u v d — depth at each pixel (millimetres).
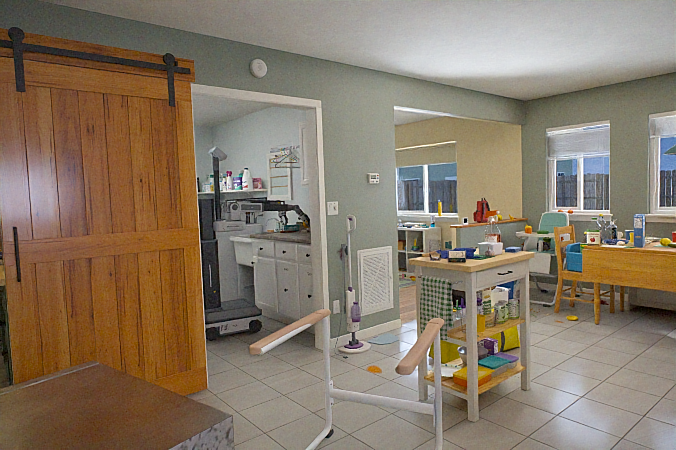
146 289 2829
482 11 2845
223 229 4103
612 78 4763
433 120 6966
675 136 4627
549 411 2635
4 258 2358
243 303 4491
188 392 3006
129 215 2755
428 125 7047
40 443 851
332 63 3783
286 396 2958
